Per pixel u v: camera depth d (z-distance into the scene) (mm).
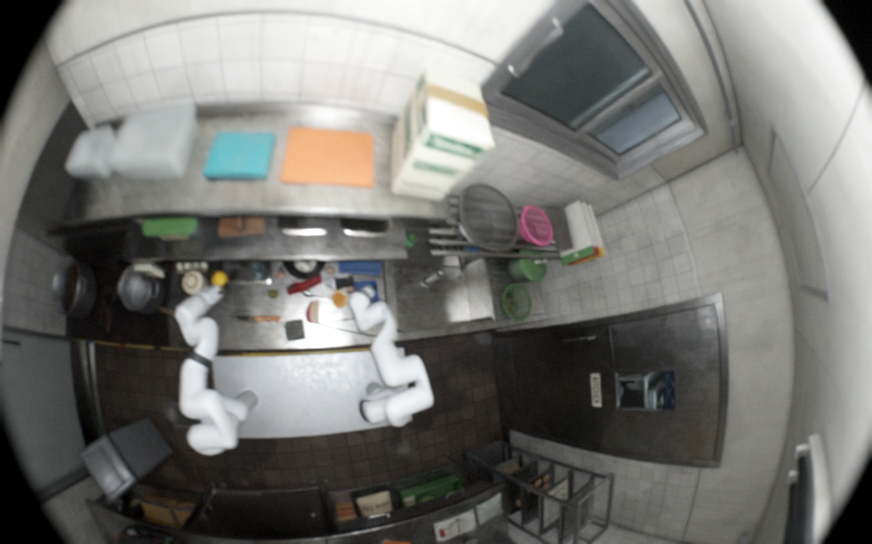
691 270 982
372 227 858
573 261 1283
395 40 411
